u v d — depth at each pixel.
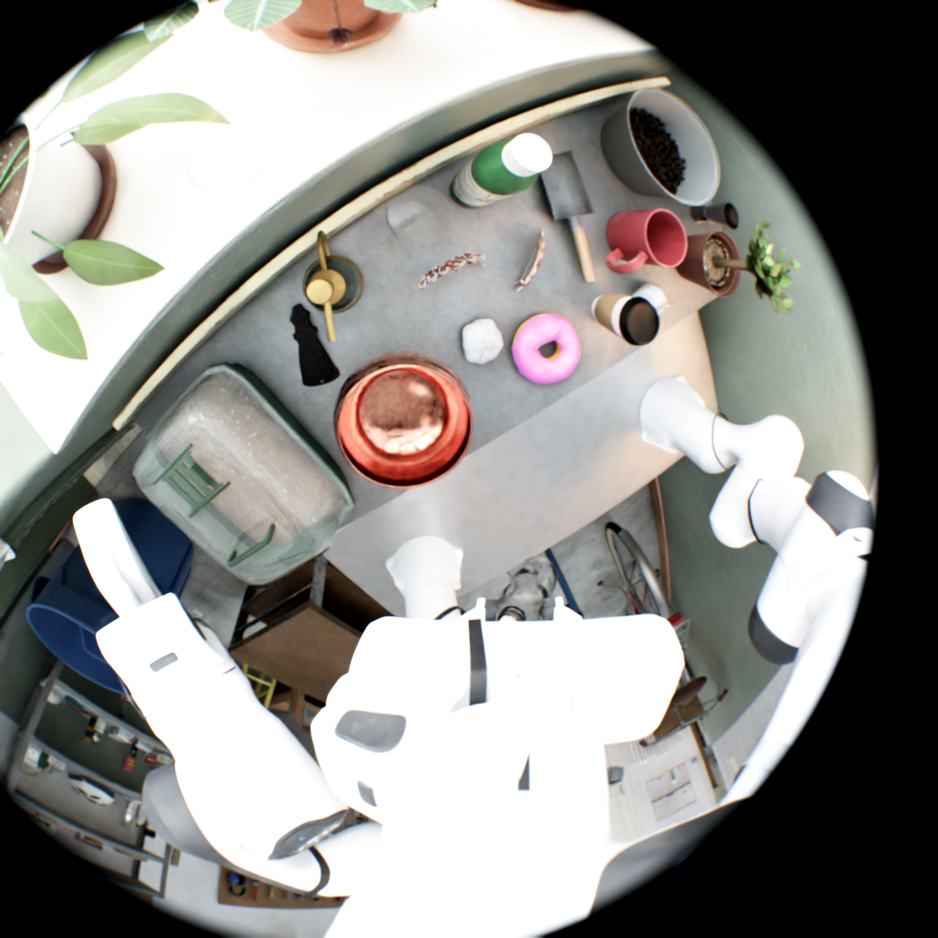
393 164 0.351
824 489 0.169
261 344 0.499
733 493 0.439
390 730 0.128
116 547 0.213
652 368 0.671
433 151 0.383
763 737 0.102
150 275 0.232
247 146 0.223
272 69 0.183
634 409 0.721
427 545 0.859
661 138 0.286
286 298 0.469
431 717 0.130
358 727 0.133
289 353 0.507
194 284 0.304
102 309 0.284
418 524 0.862
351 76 0.193
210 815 0.181
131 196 0.232
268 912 1.092
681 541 1.468
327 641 1.447
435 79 0.194
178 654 0.200
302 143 0.226
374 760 0.113
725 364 0.634
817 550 0.165
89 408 0.358
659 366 0.667
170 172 0.227
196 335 0.440
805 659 0.102
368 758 0.115
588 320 0.480
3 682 0.998
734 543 0.439
